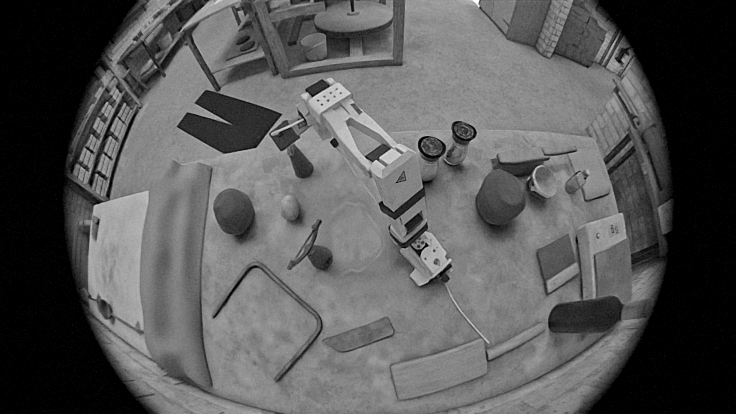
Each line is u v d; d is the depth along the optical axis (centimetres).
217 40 223.3
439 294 46.3
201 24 266.9
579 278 43.8
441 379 37.9
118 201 62.3
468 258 48.4
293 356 42.3
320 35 169.9
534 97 162.8
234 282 47.6
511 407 28.2
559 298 42.9
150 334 32.1
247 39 170.4
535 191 47.8
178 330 38.7
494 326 42.8
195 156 156.4
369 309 46.0
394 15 130.7
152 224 43.0
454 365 38.8
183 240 47.2
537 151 49.6
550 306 42.6
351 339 43.4
